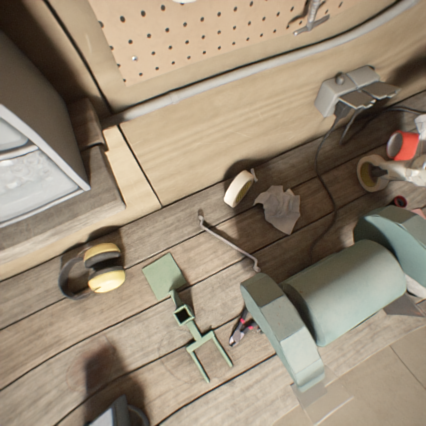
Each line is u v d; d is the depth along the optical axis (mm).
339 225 769
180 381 611
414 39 662
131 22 292
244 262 725
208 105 510
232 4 329
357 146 881
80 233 694
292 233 782
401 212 519
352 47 557
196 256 732
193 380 613
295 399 597
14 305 678
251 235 756
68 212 289
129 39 306
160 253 735
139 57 333
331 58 555
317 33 473
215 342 639
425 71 853
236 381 612
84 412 592
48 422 593
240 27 363
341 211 786
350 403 1334
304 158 859
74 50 310
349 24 495
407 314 570
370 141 890
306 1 380
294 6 376
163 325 662
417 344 1444
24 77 248
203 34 347
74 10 285
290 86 579
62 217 287
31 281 700
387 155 864
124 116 412
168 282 700
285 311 423
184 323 621
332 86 608
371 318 667
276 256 732
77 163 287
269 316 422
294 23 401
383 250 507
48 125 241
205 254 734
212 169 739
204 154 653
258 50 446
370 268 488
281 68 513
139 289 697
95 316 668
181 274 708
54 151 228
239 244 746
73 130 335
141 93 412
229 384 609
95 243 745
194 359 623
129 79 354
